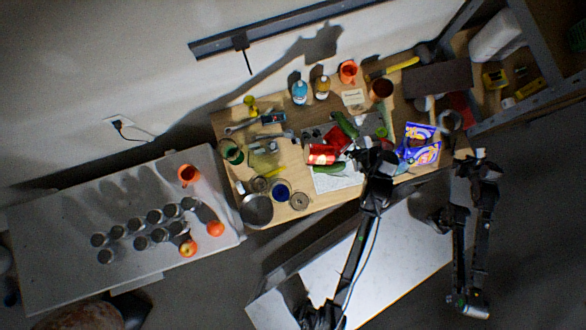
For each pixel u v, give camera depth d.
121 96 1.050
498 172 1.133
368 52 1.361
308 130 1.407
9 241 2.222
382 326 2.123
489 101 1.326
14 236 1.393
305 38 1.081
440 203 1.482
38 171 1.422
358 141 1.398
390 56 1.466
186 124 1.463
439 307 2.141
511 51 1.276
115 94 1.027
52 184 1.644
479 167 1.226
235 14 0.846
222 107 1.412
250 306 1.414
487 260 2.188
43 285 1.360
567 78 0.903
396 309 2.140
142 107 1.170
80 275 1.366
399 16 1.149
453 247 1.260
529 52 1.360
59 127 1.111
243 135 1.409
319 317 0.879
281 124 1.417
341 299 0.886
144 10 0.730
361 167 1.026
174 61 0.960
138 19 0.751
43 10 0.643
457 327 2.120
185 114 1.354
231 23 0.877
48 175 1.507
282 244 2.211
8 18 0.635
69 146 1.282
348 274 0.882
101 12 0.696
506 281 2.165
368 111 1.424
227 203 1.425
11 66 0.761
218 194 1.418
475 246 1.128
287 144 1.402
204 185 1.425
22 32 0.678
